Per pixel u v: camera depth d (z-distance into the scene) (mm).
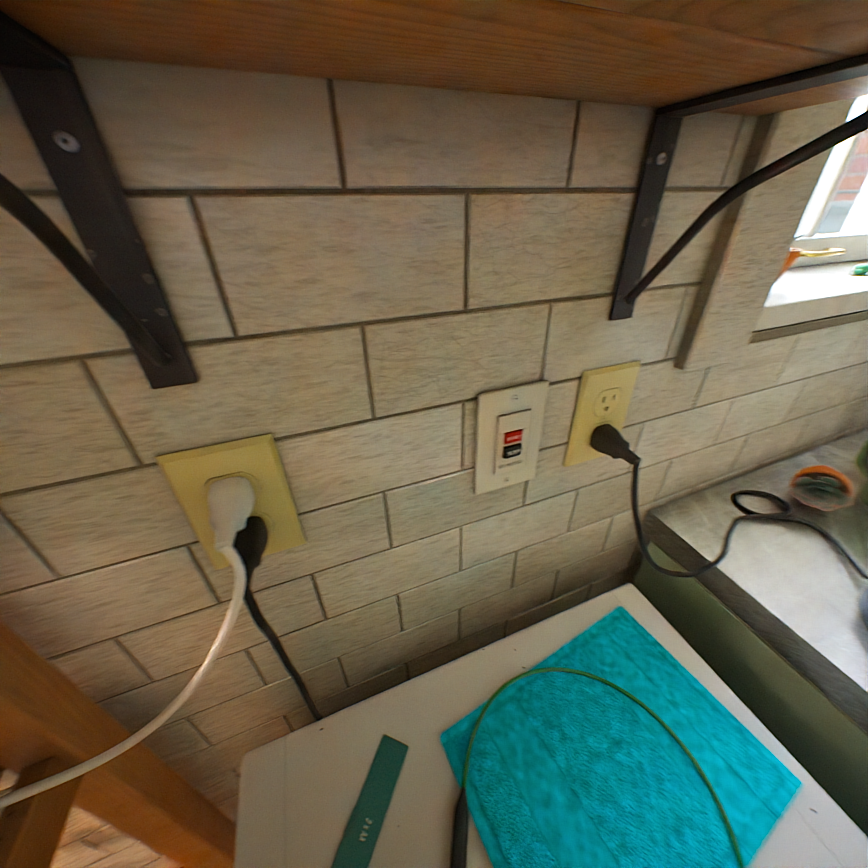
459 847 276
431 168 209
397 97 188
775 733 399
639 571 544
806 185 306
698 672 384
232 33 125
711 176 282
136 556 257
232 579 299
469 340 273
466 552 401
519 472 358
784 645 374
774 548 449
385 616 402
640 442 423
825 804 299
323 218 201
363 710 360
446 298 250
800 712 370
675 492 517
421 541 364
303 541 302
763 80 186
